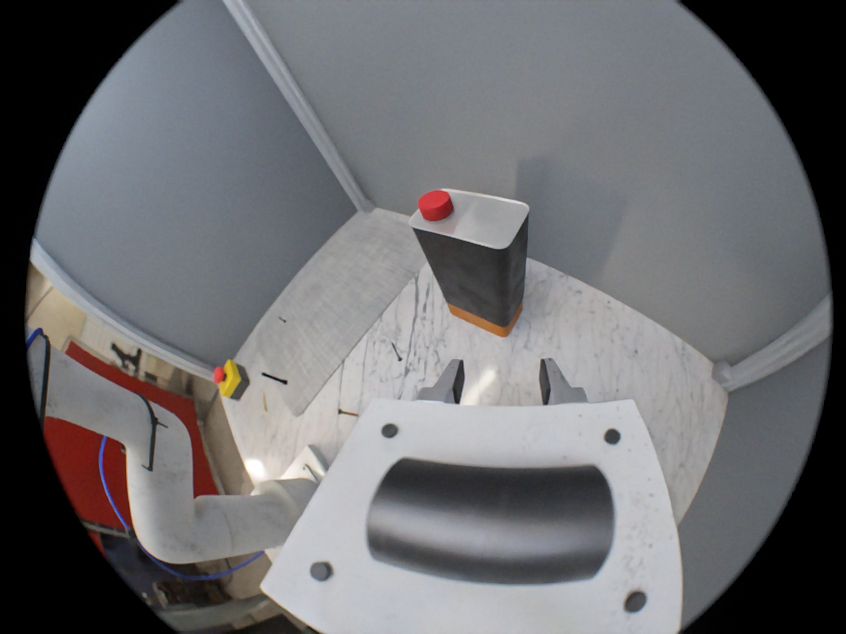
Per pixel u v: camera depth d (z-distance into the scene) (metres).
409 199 0.478
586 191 0.211
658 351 0.245
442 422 0.077
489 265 0.204
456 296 0.308
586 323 0.306
